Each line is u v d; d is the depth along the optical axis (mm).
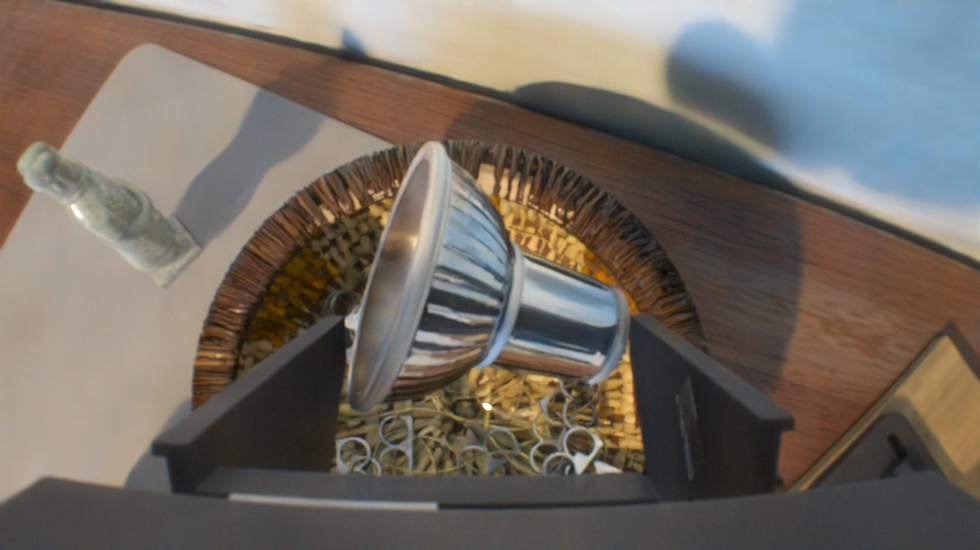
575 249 284
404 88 349
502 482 68
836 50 229
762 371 298
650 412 122
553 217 233
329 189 238
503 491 65
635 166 331
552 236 286
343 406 285
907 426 263
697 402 94
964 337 297
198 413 72
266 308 256
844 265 312
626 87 313
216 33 368
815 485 261
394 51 356
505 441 278
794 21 225
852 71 235
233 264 234
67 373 304
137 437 294
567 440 277
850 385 293
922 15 190
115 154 343
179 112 349
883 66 224
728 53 259
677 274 232
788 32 232
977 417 271
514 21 294
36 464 289
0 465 289
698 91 293
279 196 330
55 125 355
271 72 356
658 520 51
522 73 335
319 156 336
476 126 340
